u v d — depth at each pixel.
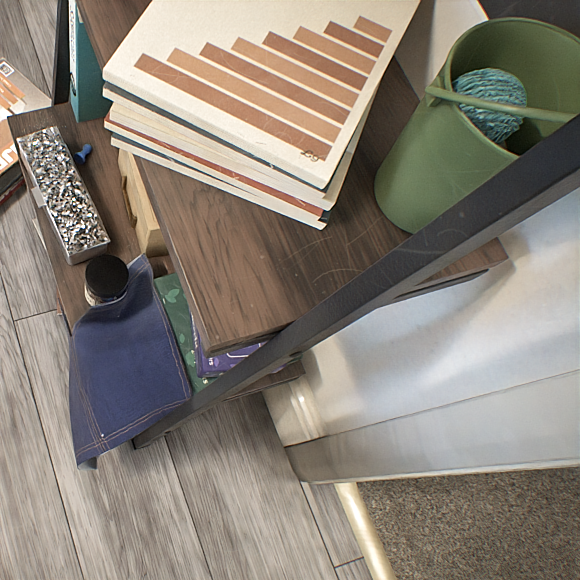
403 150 0.364
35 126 0.866
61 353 0.961
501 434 0.463
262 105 0.372
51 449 0.910
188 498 0.897
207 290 0.383
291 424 0.870
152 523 0.883
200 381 0.702
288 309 0.381
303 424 0.834
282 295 0.384
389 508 0.908
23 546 0.863
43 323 0.976
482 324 0.472
